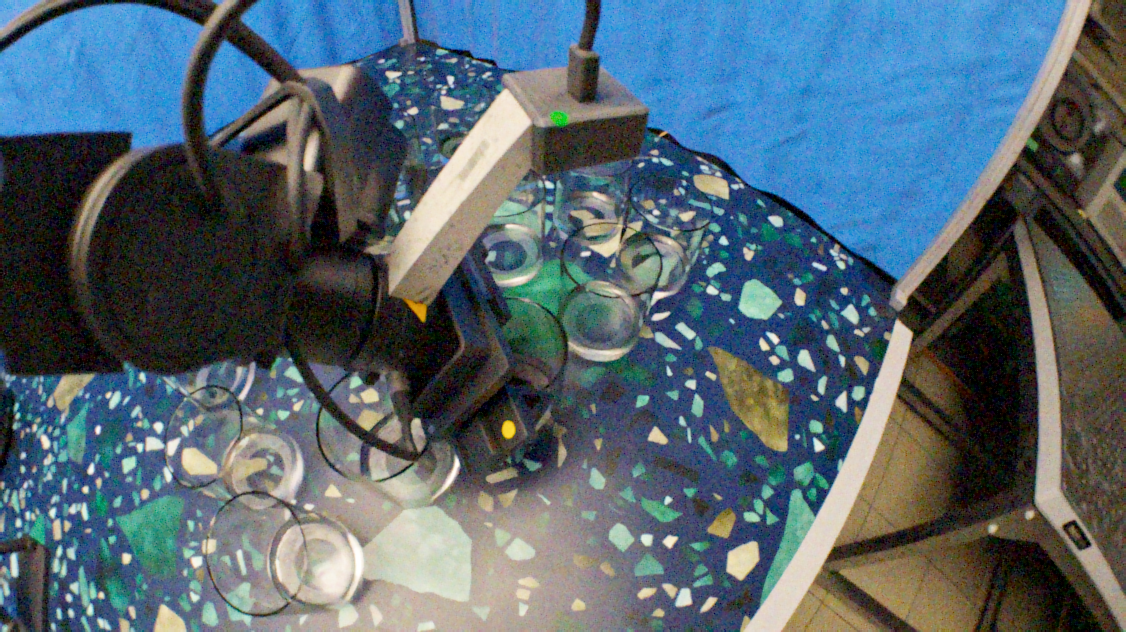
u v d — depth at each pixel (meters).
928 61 0.250
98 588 0.211
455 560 0.279
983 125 0.241
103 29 0.332
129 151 0.062
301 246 0.110
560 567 0.278
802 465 0.315
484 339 0.195
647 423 0.341
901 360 0.376
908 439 1.022
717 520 0.294
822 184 0.459
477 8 0.675
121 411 0.325
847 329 0.396
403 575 0.270
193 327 0.083
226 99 0.644
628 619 0.254
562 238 0.460
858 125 0.370
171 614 0.221
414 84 0.702
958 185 0.306
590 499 0.307
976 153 0.266
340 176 0.131
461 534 0.290
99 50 0.355
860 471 0.310
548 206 0.490
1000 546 0.746
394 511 0.298
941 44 0.226
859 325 0.399
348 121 0.132
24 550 0.182
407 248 0.170
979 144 0.258
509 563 0.279
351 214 0.146
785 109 0.421
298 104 0.108
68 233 0.051
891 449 1.009
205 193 0.074
